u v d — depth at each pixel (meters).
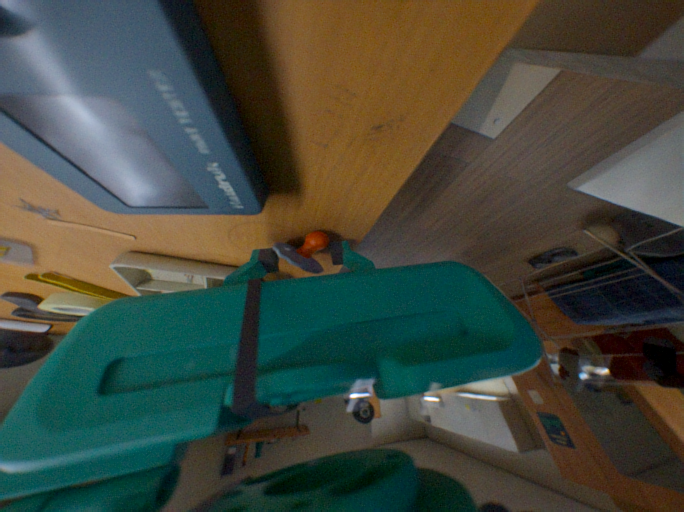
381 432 3.913
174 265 0.164
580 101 0.628
